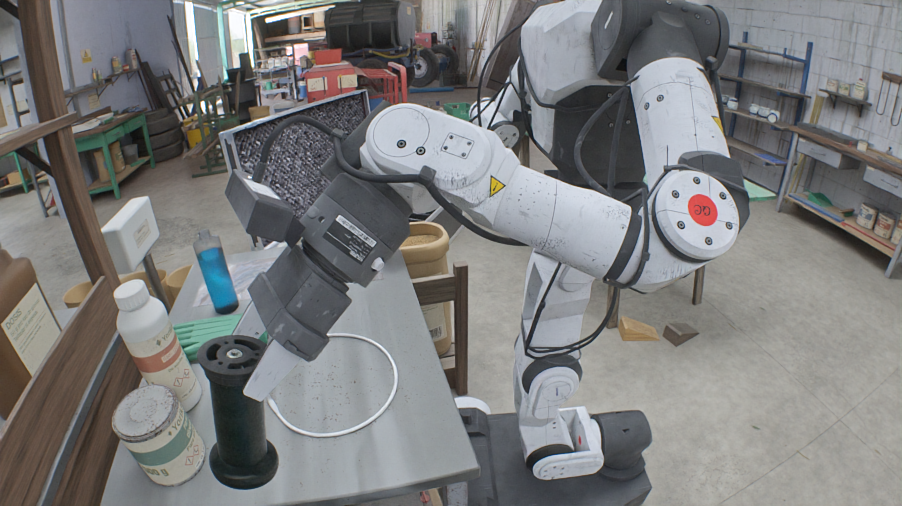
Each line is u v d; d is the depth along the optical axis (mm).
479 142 342
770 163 3603
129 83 4950
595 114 446
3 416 432
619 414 1174
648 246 331
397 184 365
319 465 557
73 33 3340
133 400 486
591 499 1108
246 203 288
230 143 1833
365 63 7894
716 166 339
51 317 541
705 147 354
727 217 313
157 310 553
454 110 5931
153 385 518
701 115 366
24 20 421
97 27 3860
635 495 1105
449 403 675
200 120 4104
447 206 352
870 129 2771
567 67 567
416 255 1461
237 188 322
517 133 960
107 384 626
